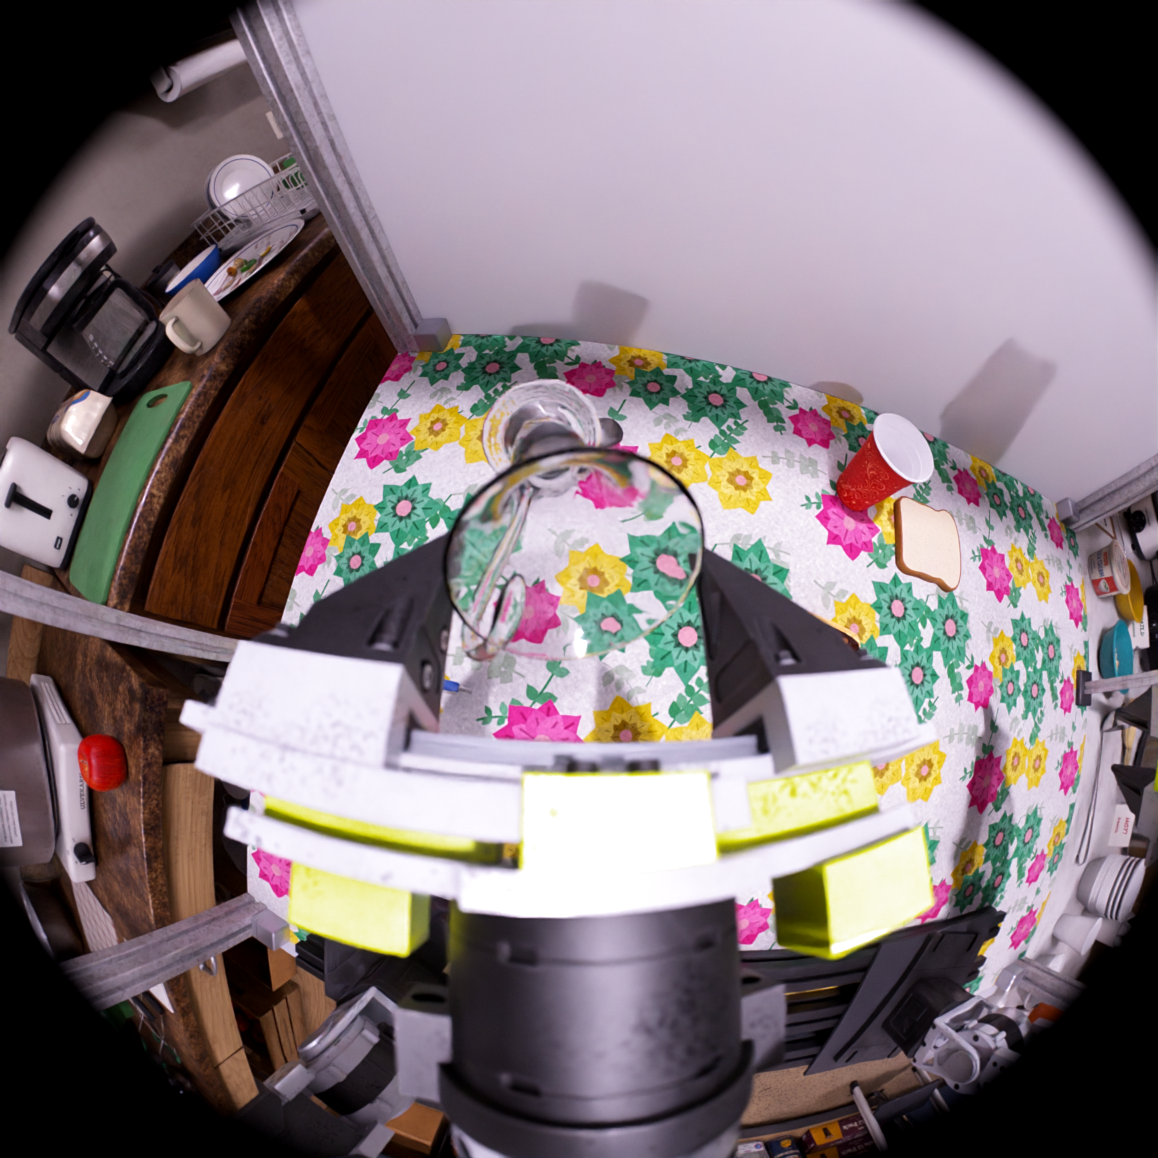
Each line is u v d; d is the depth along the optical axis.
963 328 0.250
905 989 0.171
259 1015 0.395
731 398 0.442
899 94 0.080
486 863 0.057
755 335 0.395
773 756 0.075
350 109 0.163
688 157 0.213
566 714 0.352
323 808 0.051
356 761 0.058
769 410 0.435
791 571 0.378
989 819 0.265
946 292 0.227
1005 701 0.308
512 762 0.077
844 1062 0.147
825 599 0.368
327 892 0.056
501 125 0.203
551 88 0.165
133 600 0.310
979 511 0.384
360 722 0.063
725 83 0.135
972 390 0.314
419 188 0.270
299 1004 0.567
